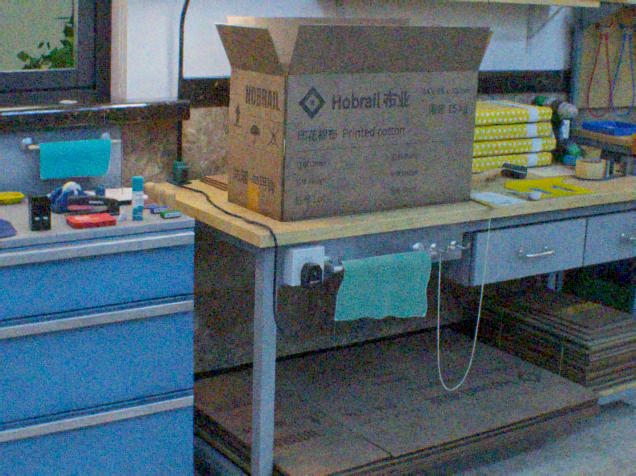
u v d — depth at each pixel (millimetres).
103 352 2452
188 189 2825
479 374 3211
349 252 2583
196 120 2957
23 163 2677
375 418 2866
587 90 3769
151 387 2545
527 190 2994
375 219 2578
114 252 2383
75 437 2457
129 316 2439
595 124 3762
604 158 3941
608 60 3721
